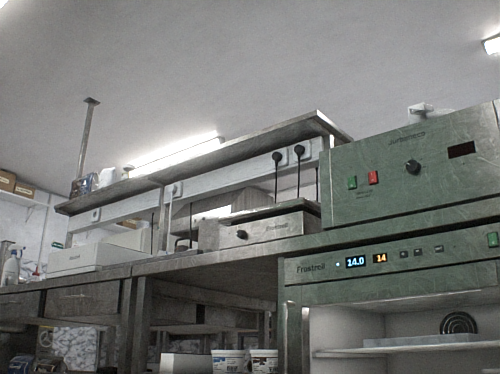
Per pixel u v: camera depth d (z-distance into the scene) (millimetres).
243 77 2988
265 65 2864
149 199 2412
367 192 1173
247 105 3313
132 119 3511
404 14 2400
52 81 3018
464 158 1038
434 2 2303
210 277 1631
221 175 2122
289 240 1263
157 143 3893
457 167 1043
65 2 2327
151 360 5342
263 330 2222
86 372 1998
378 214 1136
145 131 3693
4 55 2734
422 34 2546
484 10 2332
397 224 1080
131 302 1652
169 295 1729
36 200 4856
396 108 3314
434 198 1057
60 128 3644
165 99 3243
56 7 2360
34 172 4508
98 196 2587
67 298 1825
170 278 1667
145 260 1640
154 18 2463
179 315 1891
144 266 1618
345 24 2494
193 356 1551
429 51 2687
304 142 1849
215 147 2025
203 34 2592
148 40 2638
